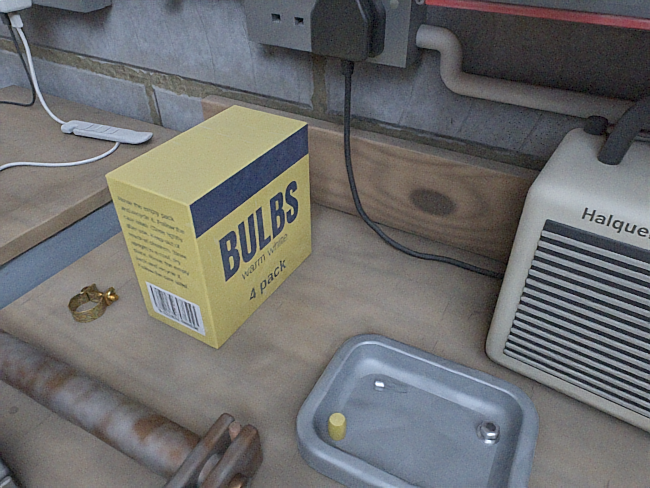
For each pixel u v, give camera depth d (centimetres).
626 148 26.5
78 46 60.7
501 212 41.1
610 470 28.9
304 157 38.5
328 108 47.1
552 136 38.1
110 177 31.2
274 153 34.7
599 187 25.4
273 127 36.7
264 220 36.3
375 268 43.3
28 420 31.8
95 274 42.9
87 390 30.1
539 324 29.8
